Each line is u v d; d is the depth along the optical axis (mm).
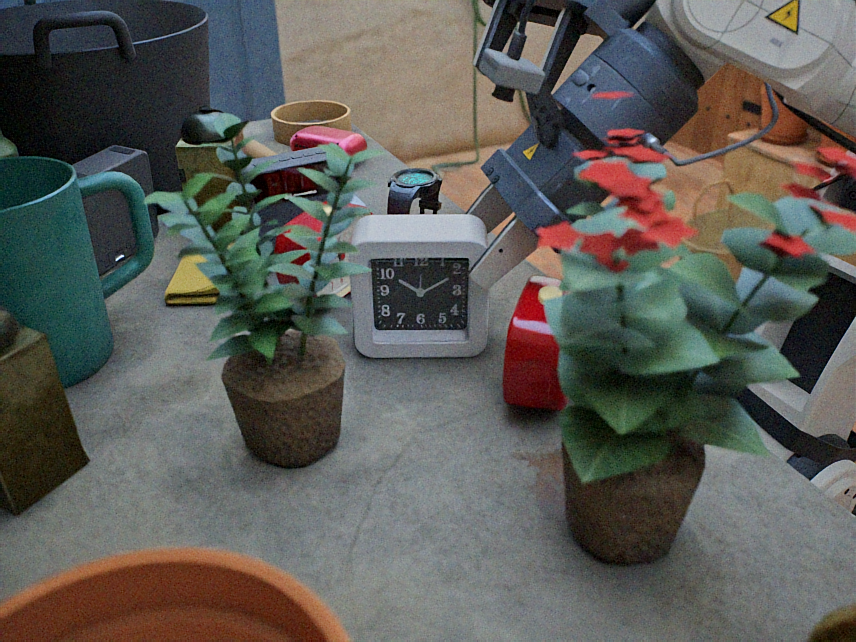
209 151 779
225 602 302
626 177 310
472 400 603
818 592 448
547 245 332
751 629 428
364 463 543
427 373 633
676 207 3030
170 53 816
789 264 380
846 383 843
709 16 506
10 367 469
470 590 451
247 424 521
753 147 2484
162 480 530
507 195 579
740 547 477
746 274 404
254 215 514
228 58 2346
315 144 1012
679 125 561
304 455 529
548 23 653
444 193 3166
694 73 545
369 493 518
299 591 276
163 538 486
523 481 527
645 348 381
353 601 445
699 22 508
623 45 541
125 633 299
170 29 989
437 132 3467
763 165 2475
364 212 469
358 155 450
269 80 2432
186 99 863
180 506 510
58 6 978
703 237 2401
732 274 2188
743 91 3143
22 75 754
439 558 471
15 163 617
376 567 466
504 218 643
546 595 448
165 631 303
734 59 514
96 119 797
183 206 415
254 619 301
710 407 397
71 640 294
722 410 395
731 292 391
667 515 431
